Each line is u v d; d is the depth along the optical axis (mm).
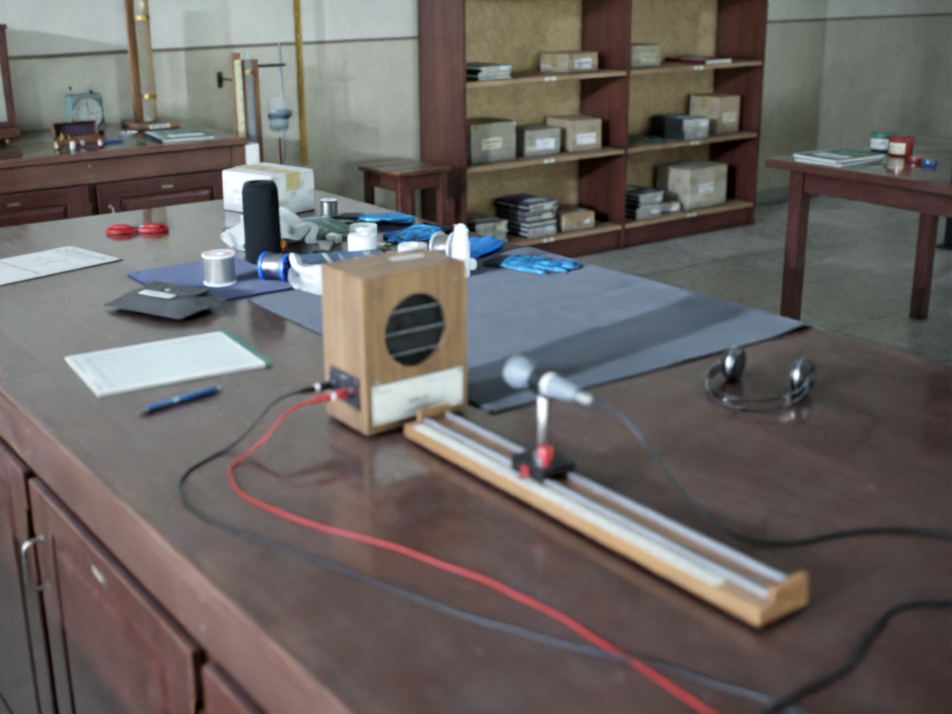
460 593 1216
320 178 5844
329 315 1639
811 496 1431
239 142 4673
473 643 1125
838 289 5790
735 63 6827
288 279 2410
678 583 1221
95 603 1622
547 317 2160
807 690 1040
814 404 1732
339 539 1334
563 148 6438
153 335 2092
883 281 5930
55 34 4935
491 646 1120
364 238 2666
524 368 1426
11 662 2166
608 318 2149
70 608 1738
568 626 1153
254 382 1847
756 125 7077
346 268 1606
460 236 2423
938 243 6738
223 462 1547
